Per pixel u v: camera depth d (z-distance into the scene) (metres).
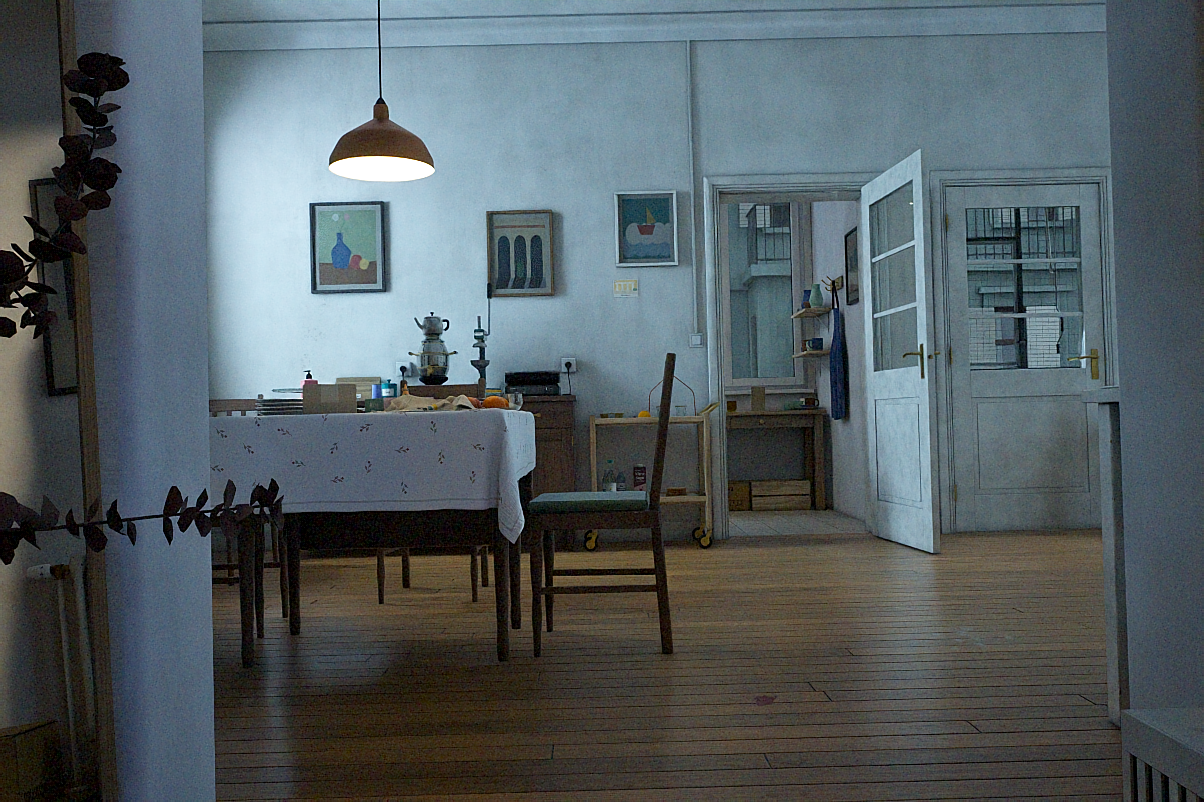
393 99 6.251
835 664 3.022
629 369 6.229
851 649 3.209
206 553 1.811
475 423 2.682
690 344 6.228
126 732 1.547
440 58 6.258
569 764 2.199
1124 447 1.840
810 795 1.985
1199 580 1.619
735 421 7.965
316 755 2.302
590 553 5.694
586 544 5.771
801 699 2.658
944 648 3.191
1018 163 6.274
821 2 6.071
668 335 6.235
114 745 1.447
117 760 1.546
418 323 5.981
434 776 2.145
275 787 2.103
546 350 6.227
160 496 1.628
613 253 6.243
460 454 2.680
